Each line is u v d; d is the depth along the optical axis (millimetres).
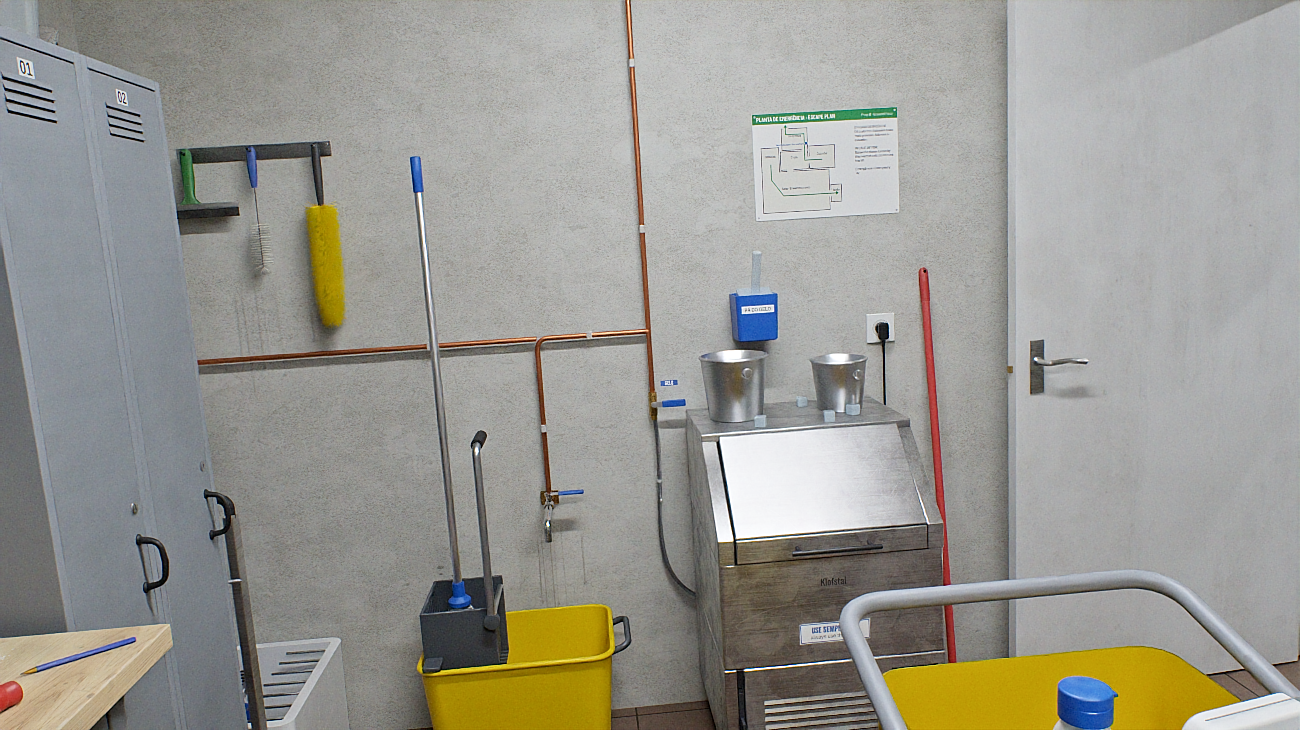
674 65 2554
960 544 2833
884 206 2656
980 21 2601
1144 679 1137
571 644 2699
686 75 2560
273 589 2685
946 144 2646
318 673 2479
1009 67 2450
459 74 2513
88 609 1474
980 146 2654
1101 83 2468
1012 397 2575
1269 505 2746
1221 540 2736
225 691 1972
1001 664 1124
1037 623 2672
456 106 2525
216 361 2547
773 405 2623
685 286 2648
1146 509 2678
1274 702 574
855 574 2169
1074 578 1148
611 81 2547
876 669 1012
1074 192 2500
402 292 2588
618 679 2811
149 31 2436
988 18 2602
